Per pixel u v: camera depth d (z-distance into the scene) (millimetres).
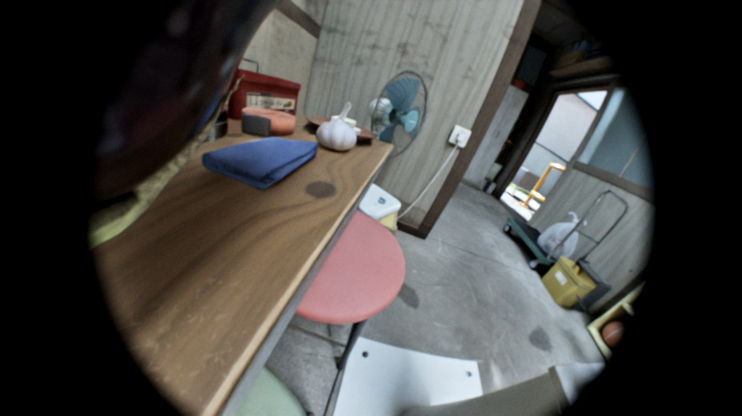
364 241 343
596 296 741
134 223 59
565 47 1686
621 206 845
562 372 114
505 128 2373
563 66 1487
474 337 597
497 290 874
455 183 895
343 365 394
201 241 70
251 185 121
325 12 653
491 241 1378
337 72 776
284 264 78
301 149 188
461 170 858
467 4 523
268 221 98
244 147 148
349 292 240
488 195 2855
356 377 397
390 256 329
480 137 766
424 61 679
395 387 394
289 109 401
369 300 243
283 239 91
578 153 1360
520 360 524
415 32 629
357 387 375
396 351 489
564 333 669
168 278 50
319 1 577
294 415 110
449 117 765
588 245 1055
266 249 82
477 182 2858
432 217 1015
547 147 5922
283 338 438
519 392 148
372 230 382
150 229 62
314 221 112
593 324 679
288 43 570
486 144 2555
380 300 251
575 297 807
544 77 2165
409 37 644
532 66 2223
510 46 557
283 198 122
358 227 375
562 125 5369
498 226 1736
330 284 241
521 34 519
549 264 1053
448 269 926
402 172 938
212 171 121
